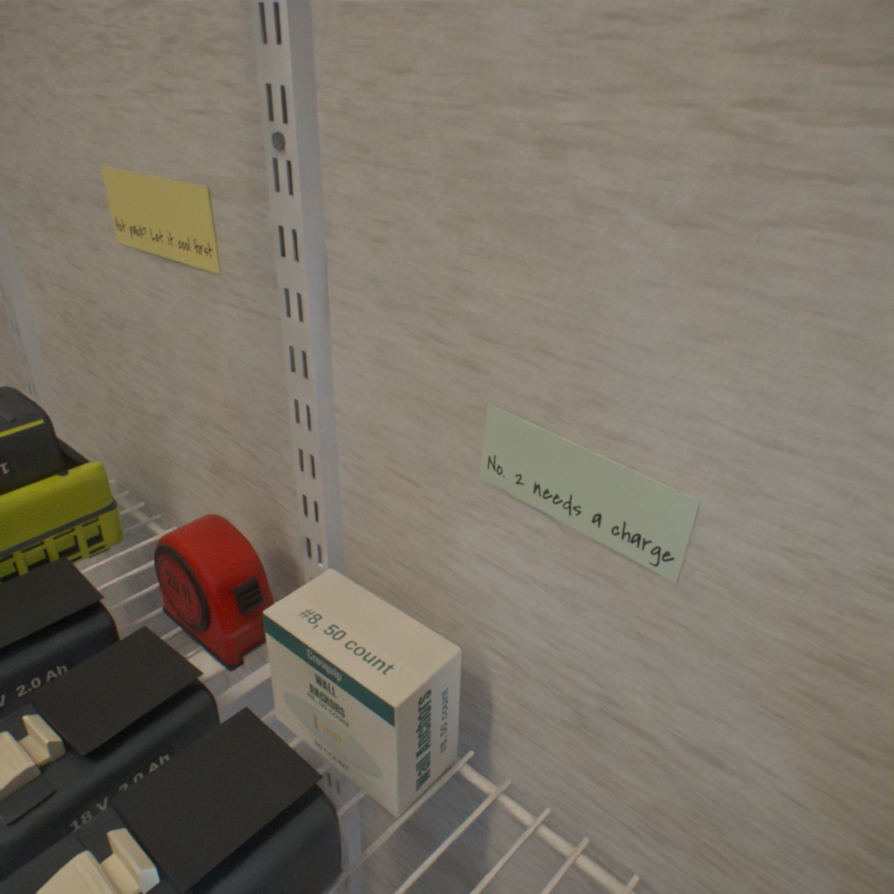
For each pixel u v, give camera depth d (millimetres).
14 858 334
